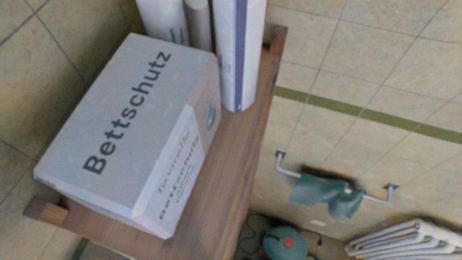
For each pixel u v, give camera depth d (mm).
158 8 417
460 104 623
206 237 447
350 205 1073
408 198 1098
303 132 944
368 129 812
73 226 459
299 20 581
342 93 722
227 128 545
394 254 1409
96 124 341
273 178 1406
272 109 890
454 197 974
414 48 543
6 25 323
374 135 827
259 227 2063
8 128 358
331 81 699
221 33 398
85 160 318
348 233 1798
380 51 577
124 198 295
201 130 428
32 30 353
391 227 1328
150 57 394
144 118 344
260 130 881
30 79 369
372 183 1092
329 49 618
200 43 574
